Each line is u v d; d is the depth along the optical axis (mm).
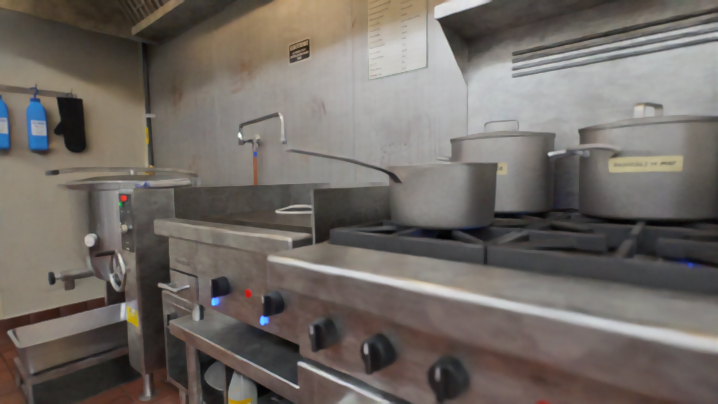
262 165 2082
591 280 416
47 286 2600
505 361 432
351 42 1617
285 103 1923
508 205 843
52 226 2612
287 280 572
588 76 954
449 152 1363
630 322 303
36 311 2556
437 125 1386
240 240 791
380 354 518
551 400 402
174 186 1783
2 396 1813
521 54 1052
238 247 798
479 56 1128
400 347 525
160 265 1736
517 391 425
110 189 1846
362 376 575
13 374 2021
